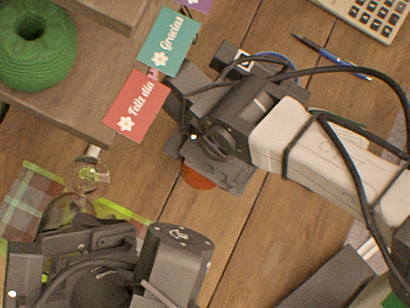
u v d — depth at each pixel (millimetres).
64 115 926
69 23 873
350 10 1362
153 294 690
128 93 934
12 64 860
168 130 1313
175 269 689
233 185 1102
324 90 1345
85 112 928
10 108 1304
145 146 1305
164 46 949
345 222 1301
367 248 1276
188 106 984
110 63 942
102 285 773
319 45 1362
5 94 927
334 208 1304
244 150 924
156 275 692
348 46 1365
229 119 908
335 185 856
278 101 911
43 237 781
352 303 1063
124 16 660
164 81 980
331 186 864
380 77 923
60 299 767
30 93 928
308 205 1303
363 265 1260
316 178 874
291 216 1297
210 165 1101
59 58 866
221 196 1296
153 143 1307
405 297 877
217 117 914
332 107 1340
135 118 929
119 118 927
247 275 1273
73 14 952
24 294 739
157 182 1294
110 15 660
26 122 1301
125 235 825
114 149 1301
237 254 1278
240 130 898
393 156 2127
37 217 1269
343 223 1300
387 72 1359
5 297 739
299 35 1354
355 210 864
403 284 838
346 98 1345
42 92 930
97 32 949
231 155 993
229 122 906
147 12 958
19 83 881
